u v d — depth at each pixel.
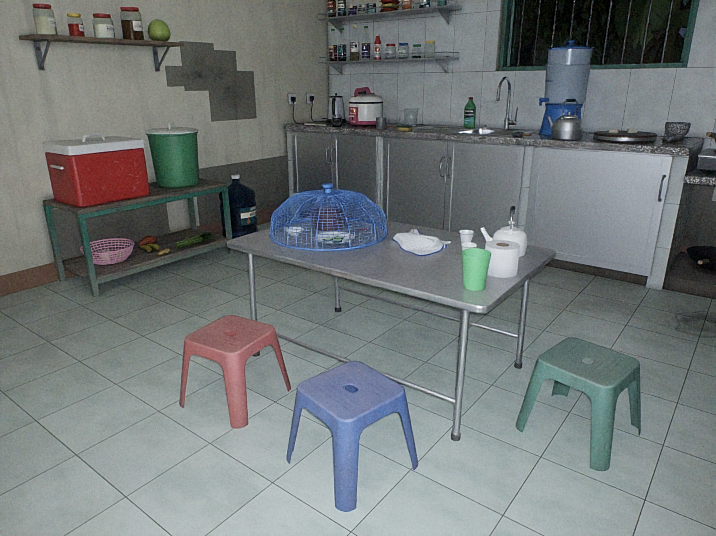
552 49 3.246
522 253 1.927
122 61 3.246
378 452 1.697
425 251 1.995
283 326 2.578
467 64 3.915
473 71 3.901
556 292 2.963
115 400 1.987
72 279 3.221
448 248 2.037
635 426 1.810
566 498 1.504
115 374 2.165
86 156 2.817
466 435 1.775
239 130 4.064
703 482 1.560
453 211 3.649
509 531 1.396
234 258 3.581
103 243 3.382
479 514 1.451
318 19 4.386
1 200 2.875
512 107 3.796
